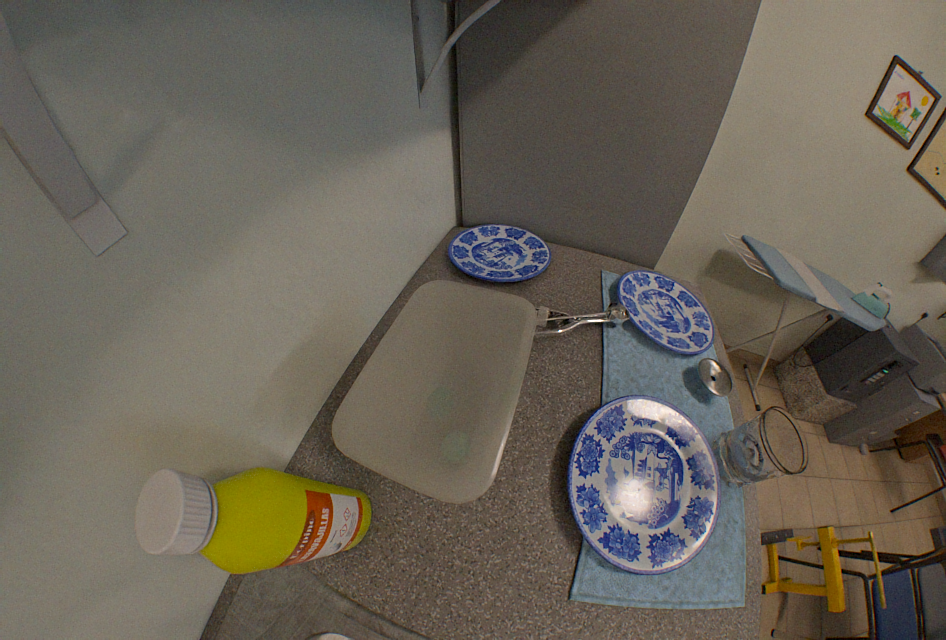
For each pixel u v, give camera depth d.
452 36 0.221
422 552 0.191
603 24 0.210
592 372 0.326
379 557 0.185
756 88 0.417
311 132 0.176
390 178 0.317
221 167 0.116
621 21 0.197
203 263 0.127
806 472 0.722
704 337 0.335
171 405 0.113
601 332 0.372
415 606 0.155
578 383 0.316
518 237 0.531
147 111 0.056
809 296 0.513
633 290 0.414
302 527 0.111
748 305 1.054
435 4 0.225
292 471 0.235
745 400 1.110
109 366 0.071
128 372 0.083
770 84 0.378
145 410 0.094
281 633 0.113
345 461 0.250
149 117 0.059
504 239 0.532
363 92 0.208
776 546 0.529
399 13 0.186
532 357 0.345
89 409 0.057
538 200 0.488
